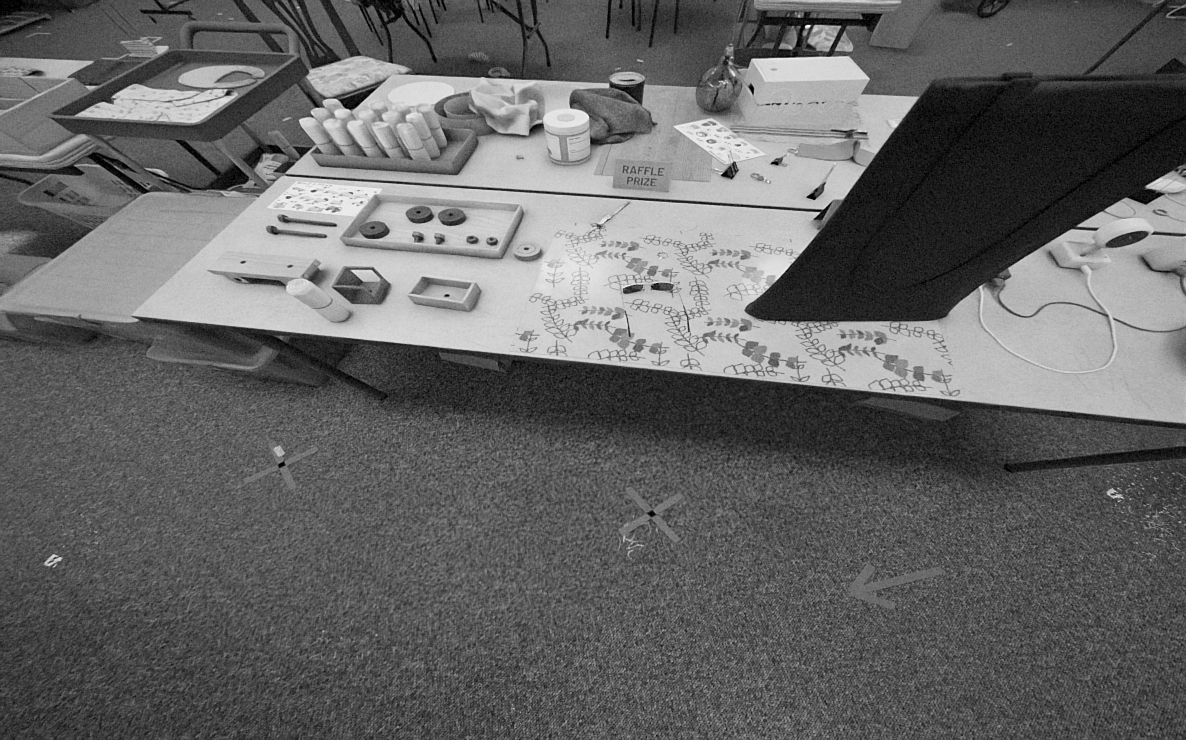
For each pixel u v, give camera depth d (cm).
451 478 125.6
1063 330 67.5
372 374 147.4
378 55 306.9
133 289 90.4
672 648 101.0
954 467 125.3
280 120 253.2
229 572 111.9
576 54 302.6
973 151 37.9
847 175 92.9
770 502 120.2
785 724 92.8
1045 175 40.3
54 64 134.4
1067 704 94.0
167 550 115.3
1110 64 280.1
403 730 93.2
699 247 80.0
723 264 77.3
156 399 142.9
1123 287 72.6
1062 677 96.7
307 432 135.0
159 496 123.9
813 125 105.3
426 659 100.5
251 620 105.6
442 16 351.4
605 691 96.5
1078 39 304.4
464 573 110.9
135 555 114.7
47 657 101.8
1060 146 37.2
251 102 101.8
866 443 130.0
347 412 138.9
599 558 112.5
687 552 113.0
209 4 378.0
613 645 101.5
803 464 126.5
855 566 110.5
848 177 92.5
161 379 147.5
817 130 103.9
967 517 117.1
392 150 92.0
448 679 98.2
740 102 110.3
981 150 37.8
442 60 300.1
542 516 119.0
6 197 211.8
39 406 142.0
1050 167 39.5
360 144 91.7
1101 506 118.2
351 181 94.5
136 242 99.4
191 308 73.1
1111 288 72.5
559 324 69.7
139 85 107.1
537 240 82.0
